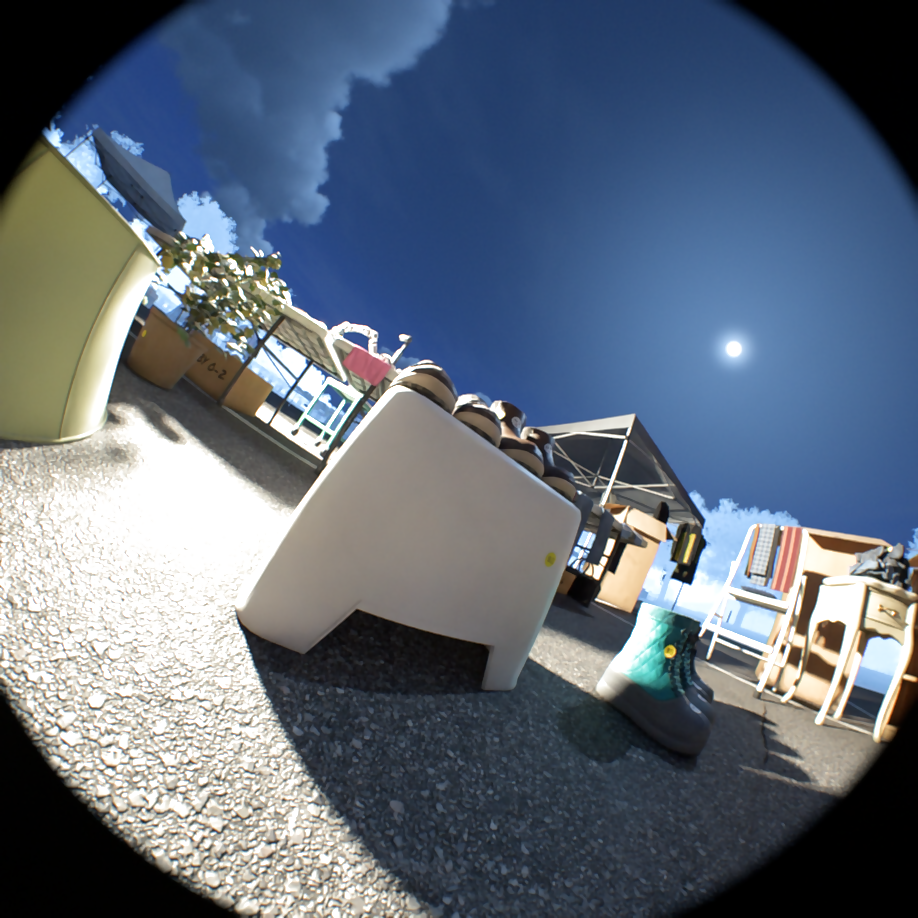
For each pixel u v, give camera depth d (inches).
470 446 11.28
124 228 4.55
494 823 3.35
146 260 6.77
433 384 11.66
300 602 7.72
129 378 15.94
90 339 5.28
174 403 21.41
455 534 10.68
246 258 22.50
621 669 13.80
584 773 5.91
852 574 16.27
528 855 2.33
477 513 11.21
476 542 11.09
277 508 19.09
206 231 565.61
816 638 24.31
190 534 8.72
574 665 18.23
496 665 11.12
